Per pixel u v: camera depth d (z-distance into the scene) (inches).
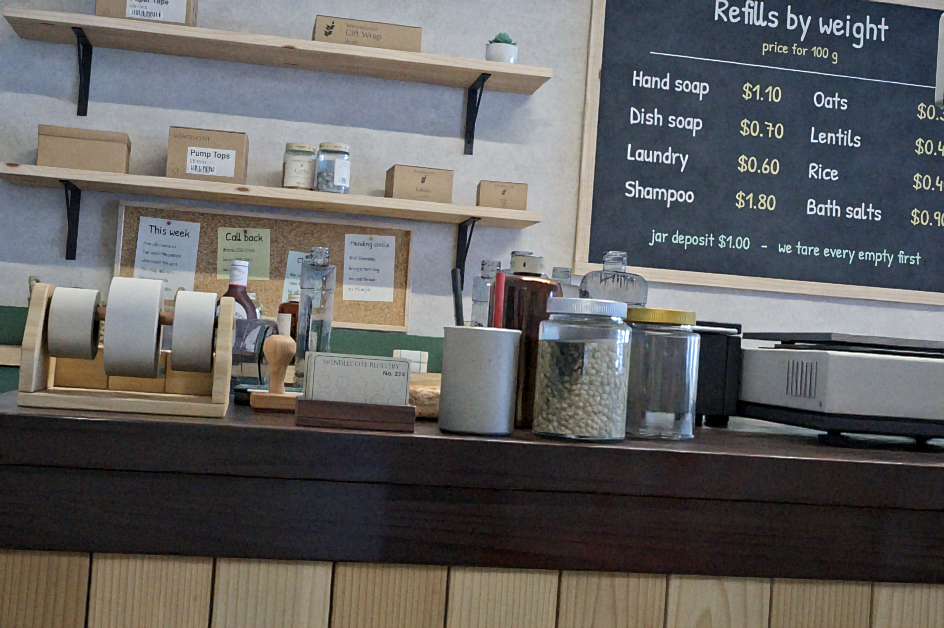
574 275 125.33
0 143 115.25
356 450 38.11
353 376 40.04
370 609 39.49
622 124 125.97
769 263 128.72
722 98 128.02
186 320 40.68
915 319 132.27
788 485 40.73
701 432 51.40
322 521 38.70
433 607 39.86
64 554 37.77
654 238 126.43
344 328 120.94
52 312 40.09
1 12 115.43
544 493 40.04
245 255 118.81
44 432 36.41
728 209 127.97
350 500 38.88
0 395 43.51
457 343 40.85
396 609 39.64
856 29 130.93
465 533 39.54
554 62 125.27
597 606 40.88
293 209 120.19
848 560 41.97
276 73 120.07
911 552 42.41
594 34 125.15
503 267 123.98
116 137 110.07
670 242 126.75
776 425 62.38
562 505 40.15
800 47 129.72
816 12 130.11
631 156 126.10
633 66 126.28
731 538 41.21
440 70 116.54
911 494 41.54
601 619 40.90
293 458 37.75
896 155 131.58
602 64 125.67
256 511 38.33
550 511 40.07
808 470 40.87
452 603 40.01
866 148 130.94
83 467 36.62
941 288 132.33
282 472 37.68
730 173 128.07
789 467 40.74
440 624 39.90
